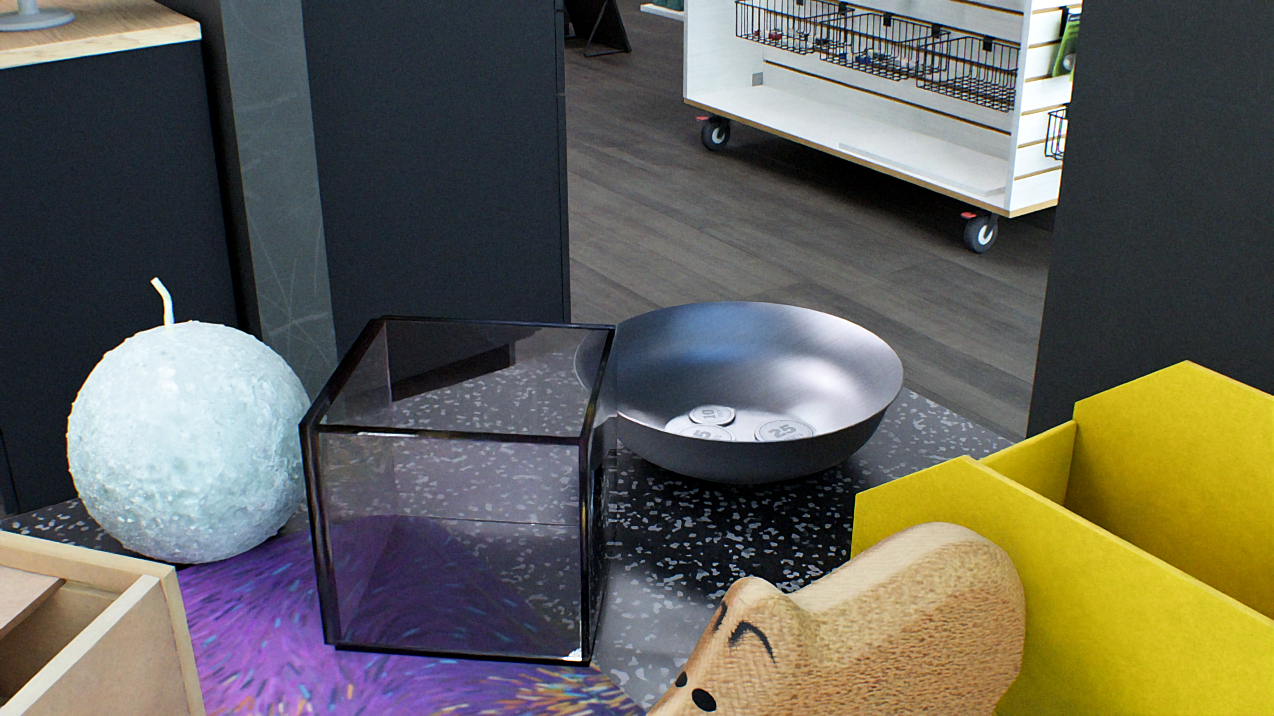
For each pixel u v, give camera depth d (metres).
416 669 0.392
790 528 0.466
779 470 0.463
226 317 2.113
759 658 0.285
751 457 0.457
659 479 0.496
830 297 3.002
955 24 3.453
